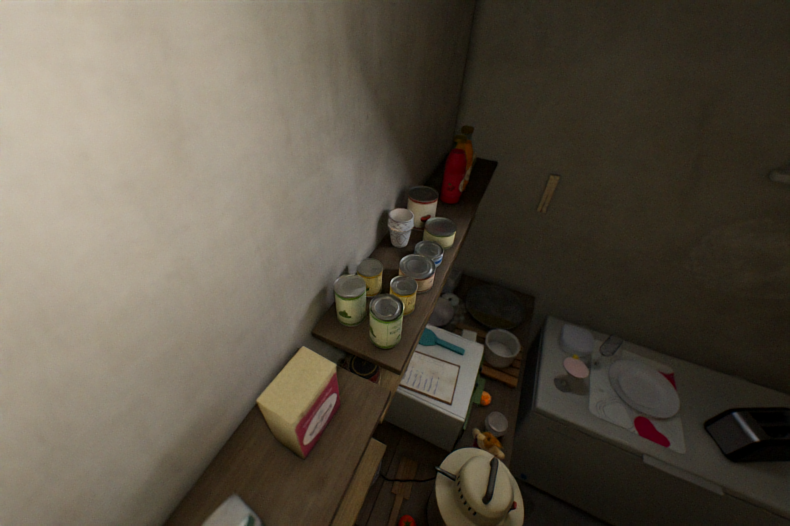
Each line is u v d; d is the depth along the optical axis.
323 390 0.557
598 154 1.399
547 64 1.294
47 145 0.264
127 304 0.364
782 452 1.235
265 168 0.496
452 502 0.917
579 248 1.680
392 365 0.740
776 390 1.671
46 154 0.265
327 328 0.813
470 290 1.935
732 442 1.280
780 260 1.341
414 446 1.320
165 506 0.518
